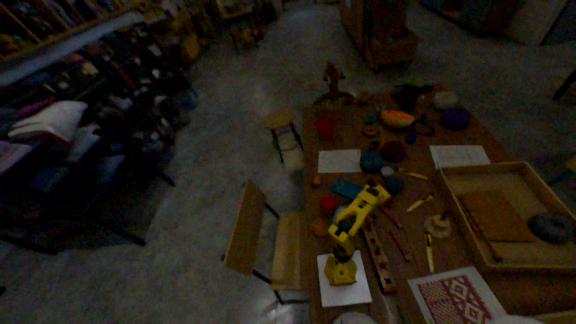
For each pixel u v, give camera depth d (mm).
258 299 1332
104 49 2773
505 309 557
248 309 1306
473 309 568
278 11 6107
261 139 2442
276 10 6087
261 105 2971
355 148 1057
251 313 1288
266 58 4185
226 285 1426
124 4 3422
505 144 1759
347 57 3497
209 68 4430
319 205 876
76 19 2691
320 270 694
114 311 1452
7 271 1859
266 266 1461
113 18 3397
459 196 768
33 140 1255
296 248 1059
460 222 692
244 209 870
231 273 1474
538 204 710
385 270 642
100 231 1966
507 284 591
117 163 1713
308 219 843
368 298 618
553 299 552
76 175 1364
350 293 635
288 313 1252
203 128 2852
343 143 1098
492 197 743
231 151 2398
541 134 1758
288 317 1239
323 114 1225
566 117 1826
